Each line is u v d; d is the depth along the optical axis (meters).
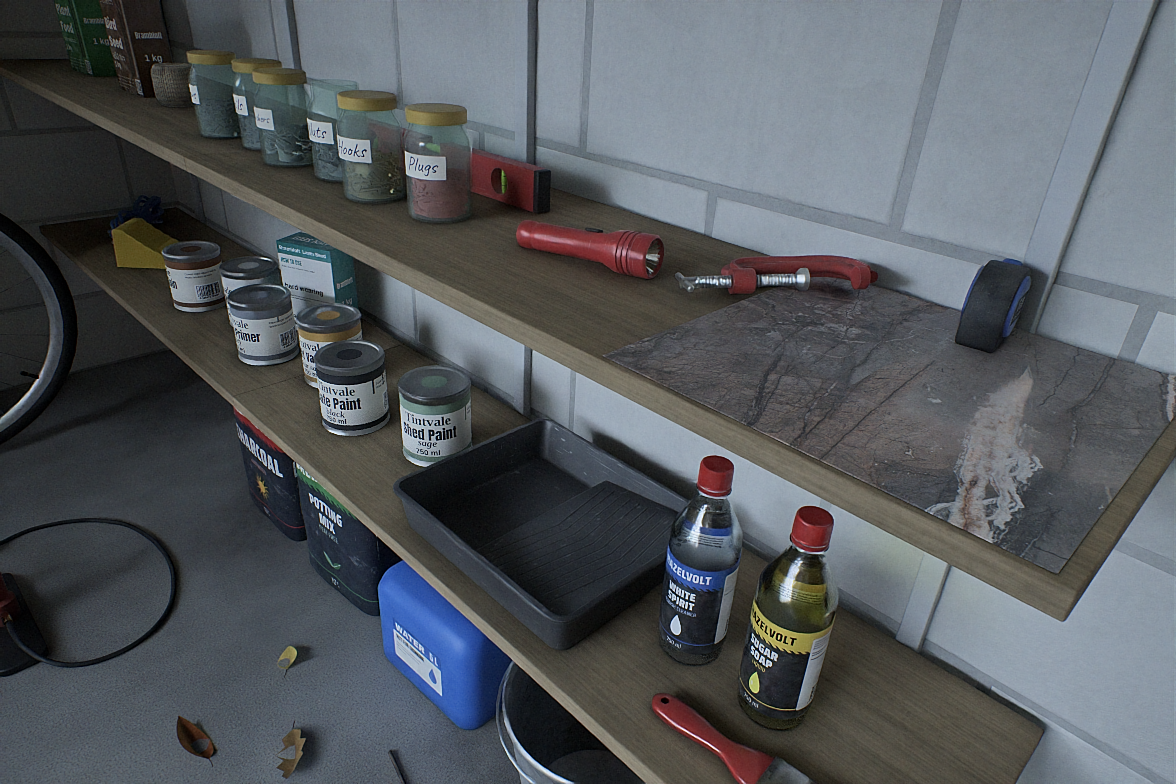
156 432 2.023
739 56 0.837
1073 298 0.680
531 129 1.096
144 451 1.945
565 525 0.999
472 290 0.722
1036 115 0.657
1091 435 0.537
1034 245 0.672
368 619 1.485
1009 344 0.670
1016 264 0.656
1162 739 0.743
